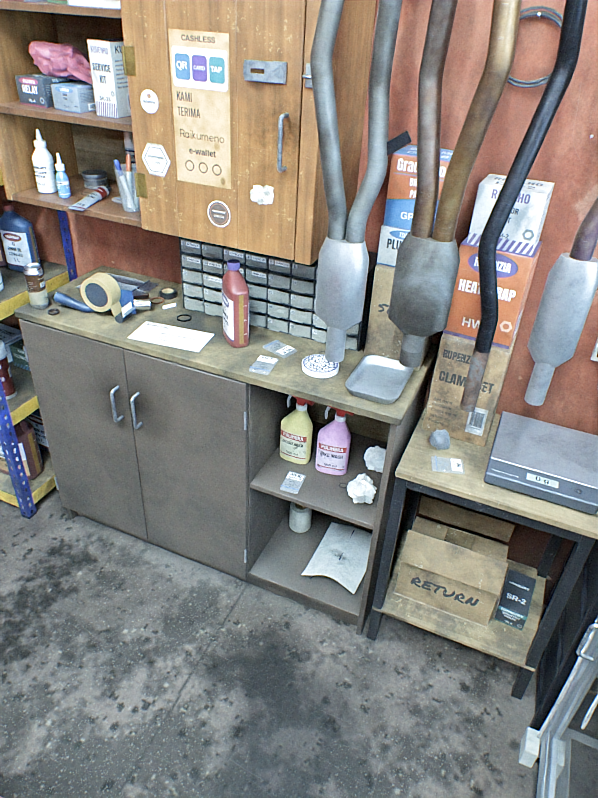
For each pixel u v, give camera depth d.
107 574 2.128
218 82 1.321
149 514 2.074
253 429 1.730
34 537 2.252
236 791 1.572
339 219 1.317
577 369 1.644
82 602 2.027
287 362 1.643
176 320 1.819
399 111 1.500
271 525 2.137
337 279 1.370
